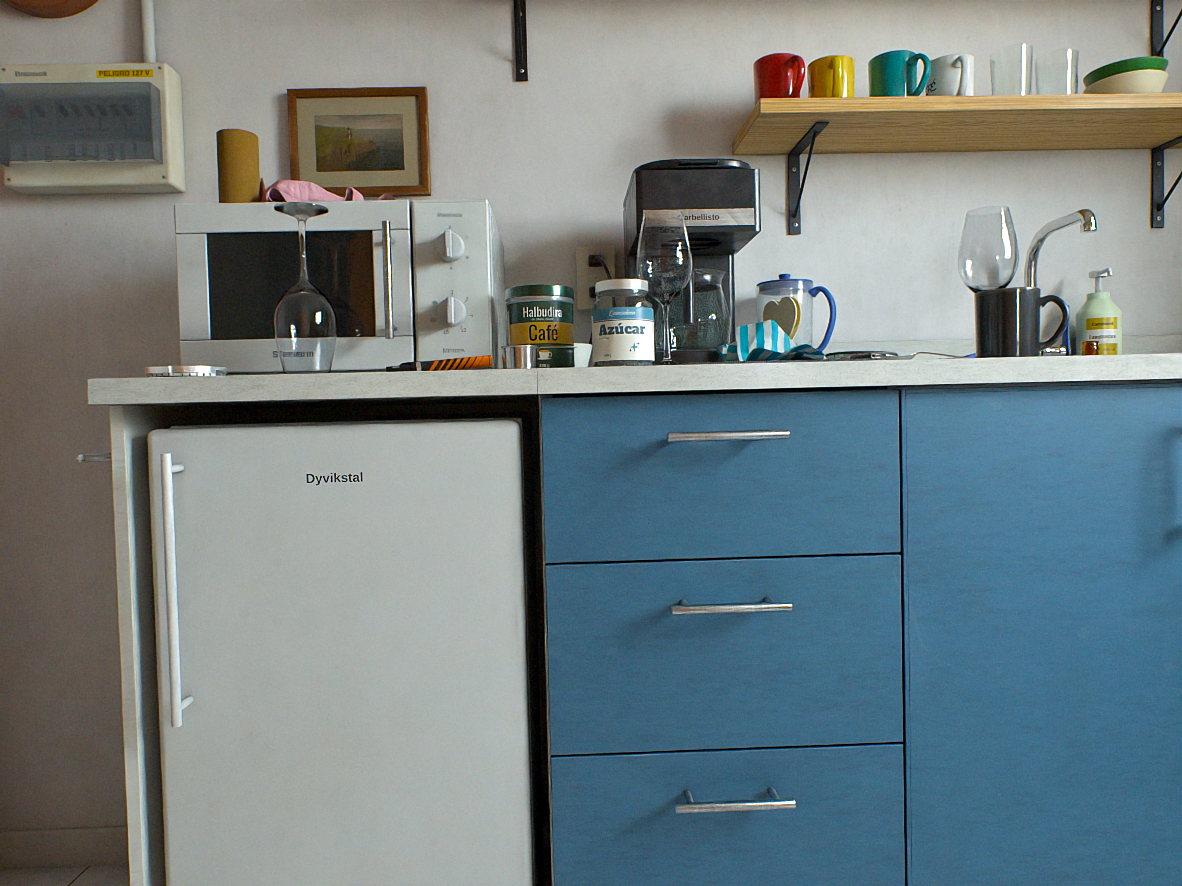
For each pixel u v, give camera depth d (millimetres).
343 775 1060
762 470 1049
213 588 1047
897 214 1586
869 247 1586
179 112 1520
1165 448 1065
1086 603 1068
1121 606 1069
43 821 1568
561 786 1053
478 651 1061
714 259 1422
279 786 1058
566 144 1561
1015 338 1085
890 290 1590
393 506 1052
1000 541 1061
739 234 1264
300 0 1537
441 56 1548
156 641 1051
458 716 1063
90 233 1538
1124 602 1069
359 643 1056
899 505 1056
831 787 1064
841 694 1061
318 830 1061
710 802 1020
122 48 1529
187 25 1532
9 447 1545
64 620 1558
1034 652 1067
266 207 1168
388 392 1009
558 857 1055
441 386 1011
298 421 1561
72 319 1541
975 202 1590
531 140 1559
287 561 1049
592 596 1046
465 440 1052
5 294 1536
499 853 1070
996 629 1065
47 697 1561
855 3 1571
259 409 1489
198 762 1054
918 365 1030
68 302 1540
